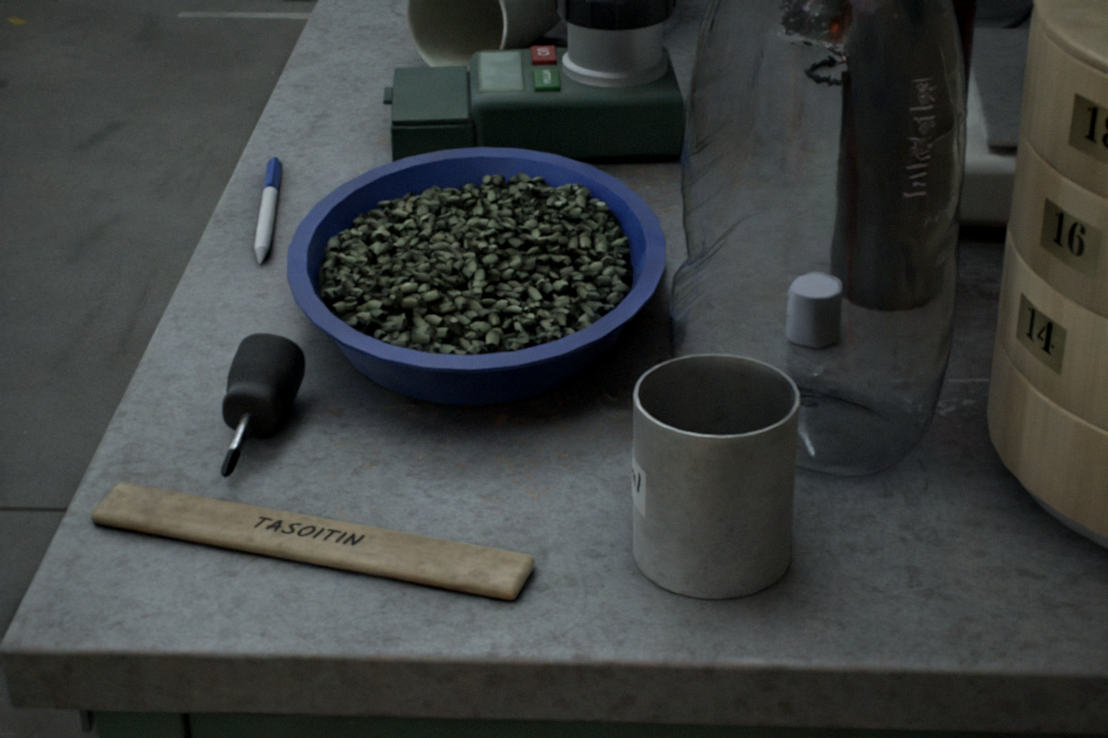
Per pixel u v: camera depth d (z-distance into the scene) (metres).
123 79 3.699
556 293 0.975
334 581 0.809
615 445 0.900
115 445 0.906
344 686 0.774
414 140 1.168
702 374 0.816
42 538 2.350
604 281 0.982
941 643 0.767
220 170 3.314
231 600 0.798
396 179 1.086
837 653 0.762
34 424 2.585
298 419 0.924
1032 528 0.836
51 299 2.902
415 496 0.865
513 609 0.790
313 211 1.041
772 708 0.768
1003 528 0.836
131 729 0.824
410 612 0.789
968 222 1.078
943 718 0.766
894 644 0.767
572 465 0.885
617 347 0.982
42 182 3.280
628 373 0.959
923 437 0.902
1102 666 0.753
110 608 0.795
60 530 0.845
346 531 0.829
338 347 0.986
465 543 0.820
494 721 0.815
